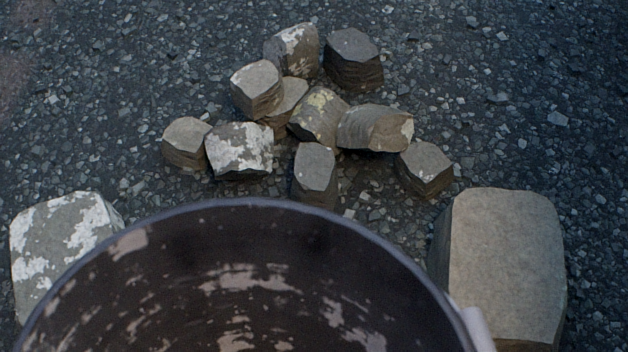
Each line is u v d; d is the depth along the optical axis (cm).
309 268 61.8
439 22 96.2
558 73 94.0
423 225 86.5
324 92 85.4
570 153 90.1
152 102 91.6
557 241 78.4
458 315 54.1
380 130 83.2
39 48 94.8
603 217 87.4
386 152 89.5
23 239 77.8
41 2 97.7
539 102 92.4
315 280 63.0
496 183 88.4
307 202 84.1
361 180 88.2
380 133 83.3
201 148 86.0
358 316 64.1
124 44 94.7
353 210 86.9
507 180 88.6
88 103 91.7
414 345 60.4
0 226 86.1
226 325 69.3
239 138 83.2
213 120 90.7
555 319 75.7
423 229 86.4
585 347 82.3
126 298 60.4
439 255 80.6
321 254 59.8
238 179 87.3
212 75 93.0
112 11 96.7
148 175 88.2
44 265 77.0
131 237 56.0
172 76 92.9
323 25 95.7
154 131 90.2
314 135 85.2
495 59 94.4
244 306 67.3
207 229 58.3
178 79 92.8
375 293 60.2
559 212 87.4
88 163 88.8
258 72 84.0
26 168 88.6
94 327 59.7
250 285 64.8
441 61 93.8
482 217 79.1
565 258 85.6
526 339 75.1
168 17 96.2
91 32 95.5
